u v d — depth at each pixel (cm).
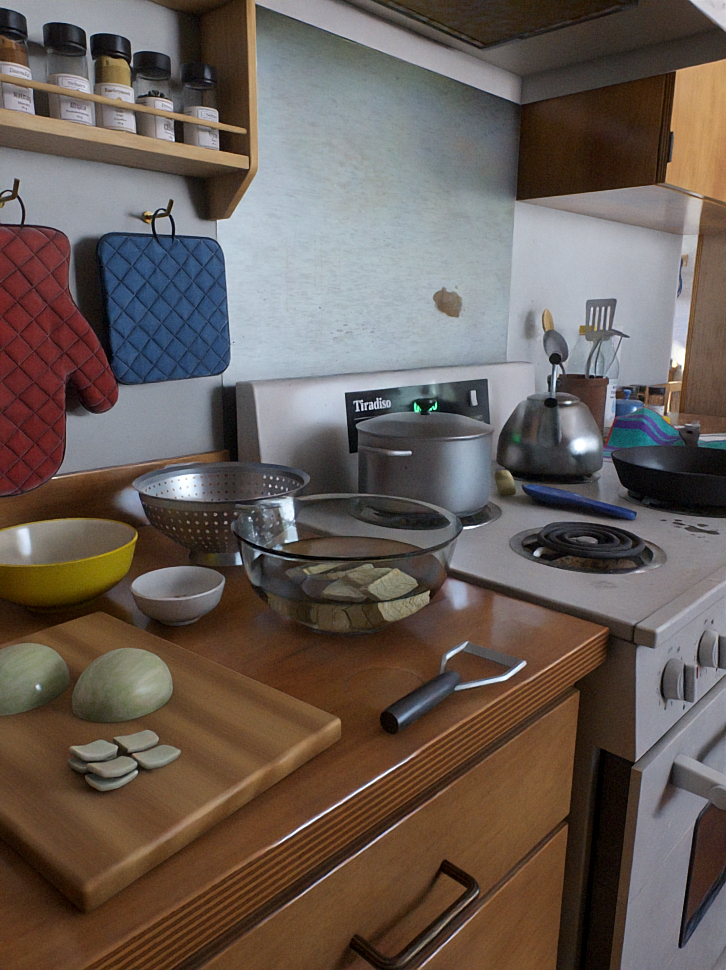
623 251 193.2
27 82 73.7
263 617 71.5
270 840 41.3
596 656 68.8
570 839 77.9
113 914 36.1
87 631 63.9
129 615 71.8
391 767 48.1
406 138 127.7
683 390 226.4
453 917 51.9
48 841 38.5
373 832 50.7
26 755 46.0
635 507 112.3
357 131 119.3
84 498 94.4
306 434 111.4
